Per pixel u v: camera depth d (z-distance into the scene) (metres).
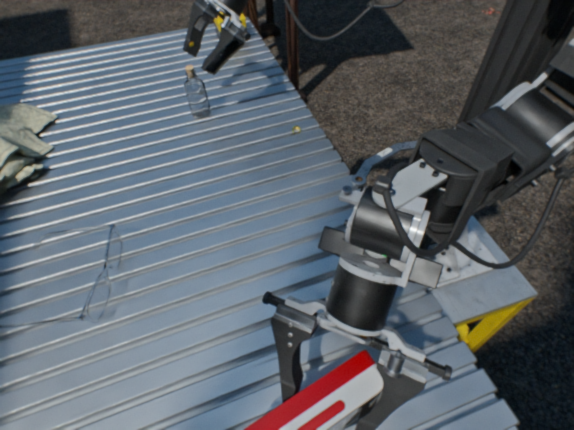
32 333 0.476
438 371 0.314
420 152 0.323
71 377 0.441
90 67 0.874
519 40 0.480
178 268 0.529
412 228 0.289
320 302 0.349
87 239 0.566
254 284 0.510
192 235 0.569
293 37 1.778
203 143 0.701
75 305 0.498
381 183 0.285
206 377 0.448
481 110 0.564
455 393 0.419
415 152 0.341
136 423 0.409
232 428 0.407
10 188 0.636
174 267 0.531
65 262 0.541
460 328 1.107
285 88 0.803
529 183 0.376
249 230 0.568
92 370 0.446
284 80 0.822
